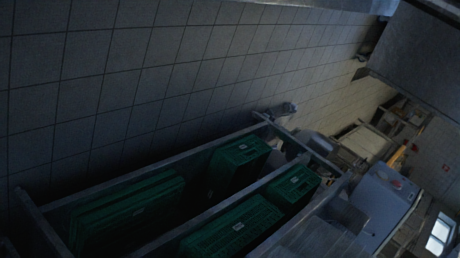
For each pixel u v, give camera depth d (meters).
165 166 1.927
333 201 2.289
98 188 1.618
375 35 4.155
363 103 5.762
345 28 3.283
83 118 1.551
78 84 1.427
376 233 2.565
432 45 3.460
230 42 2.058
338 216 2.232
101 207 1.608
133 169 2.053
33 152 1.436
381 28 4.189
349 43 3.601
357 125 6.078
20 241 1.655
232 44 2.084
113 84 1.575
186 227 1.606
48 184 1.603
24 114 1.304
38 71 1.251
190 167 2.145
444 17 4.217
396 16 3.615
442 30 3.368
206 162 2.265
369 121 7.220
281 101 3.111
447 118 3.519
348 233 2.706
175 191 1.917
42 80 1.286
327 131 4.953
